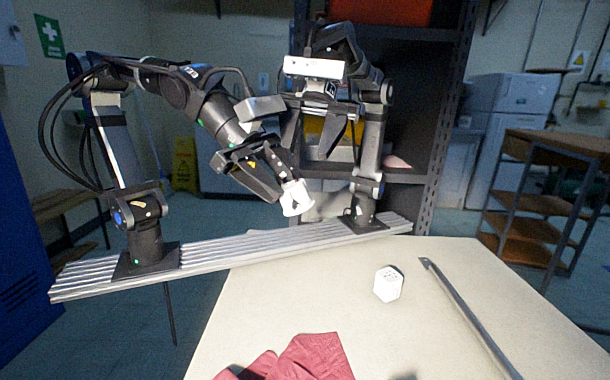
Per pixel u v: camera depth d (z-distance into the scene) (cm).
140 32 274.7
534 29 296.0
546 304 61.5
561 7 291.3
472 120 300.4
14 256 116.9
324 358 46.0
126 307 148.9
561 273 196.6
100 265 62.5
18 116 161.6
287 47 299.4
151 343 129.0
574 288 185.1
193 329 137.7
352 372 43.9
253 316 53.8
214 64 303.8
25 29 163.5
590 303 171.7
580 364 47.6
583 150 132.5
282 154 44.7
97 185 57.7
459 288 65.2
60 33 186.4
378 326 53.1
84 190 187.5
